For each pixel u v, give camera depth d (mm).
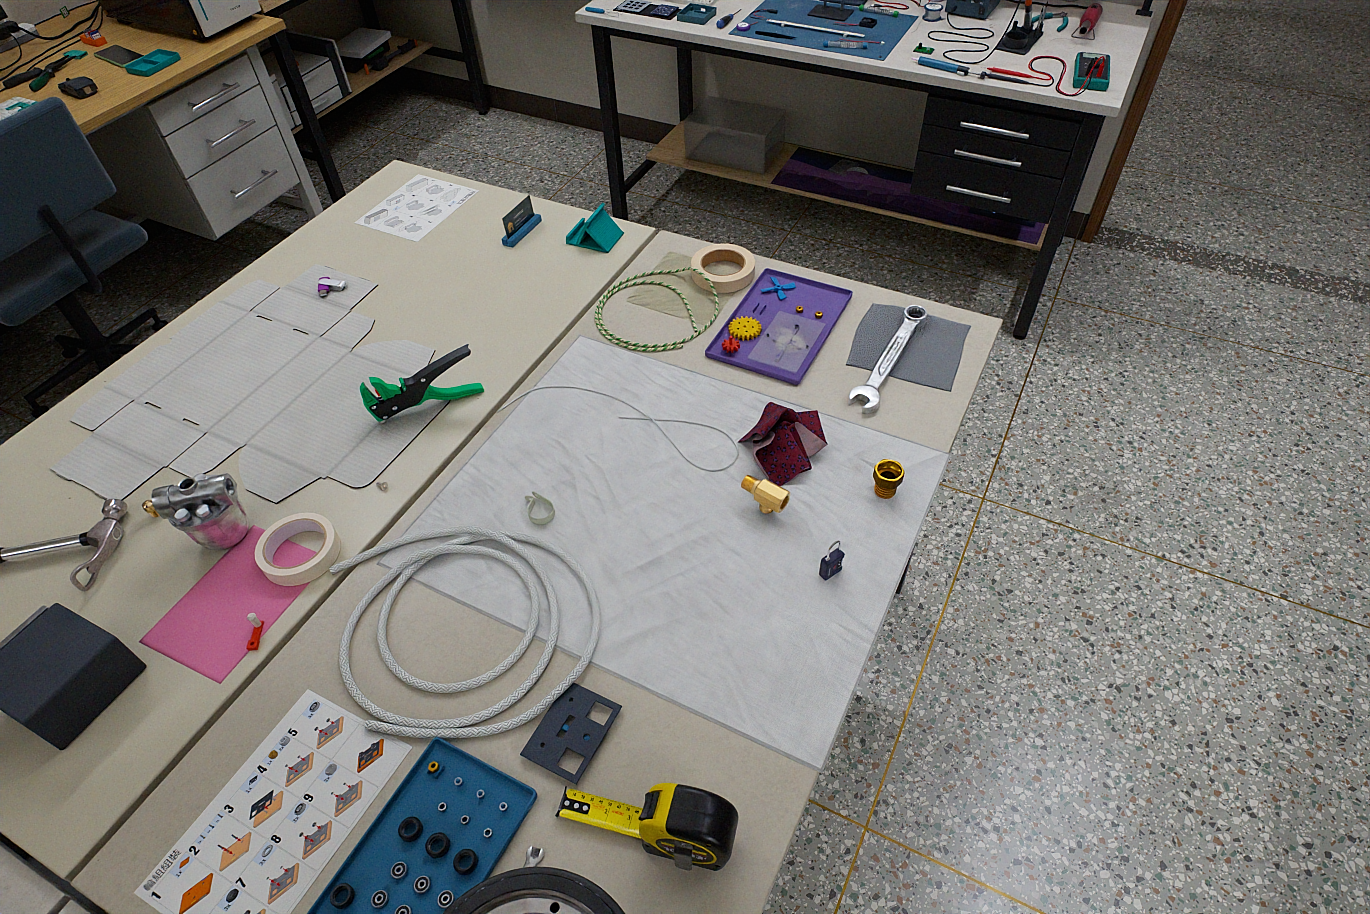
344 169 3351
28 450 1288
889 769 1695
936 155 2256
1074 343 2512
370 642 1044
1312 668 1803
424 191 1739
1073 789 1655
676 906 835
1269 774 1660
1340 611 1890
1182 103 3448
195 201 2511
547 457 1237
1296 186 3018
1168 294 2646
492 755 943
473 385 1326
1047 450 2238
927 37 2232
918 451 1217
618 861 864
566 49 3277
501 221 1656
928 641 1880
